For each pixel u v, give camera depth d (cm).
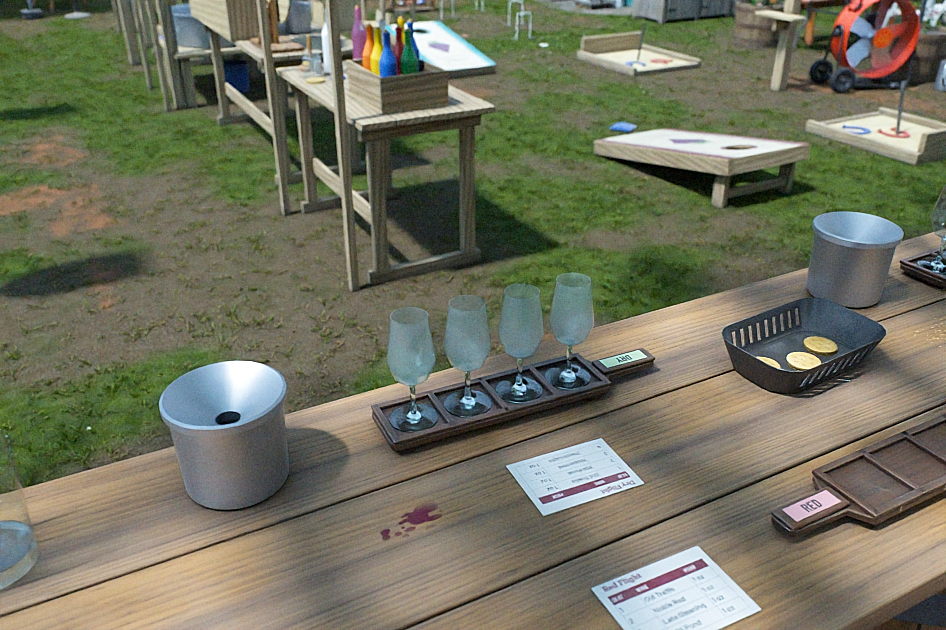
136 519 95.7
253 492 96.4
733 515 96.5
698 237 421.9
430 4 1143.6
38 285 373.5
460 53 768.1
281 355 319.7
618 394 118.5
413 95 345.9
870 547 91.9
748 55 832.9
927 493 96.1
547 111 641.0
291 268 389.3
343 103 328.8
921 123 594.3
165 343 327.9
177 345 326.5
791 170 471.5
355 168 508.3
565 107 651.7
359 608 84.3
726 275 382.5
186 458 93.9
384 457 105.8
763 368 116.7
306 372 309.0
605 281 374.9
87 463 261.7
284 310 352.3
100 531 94.0
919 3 1146.2
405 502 98.4
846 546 92.1
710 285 373.3
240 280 378.0
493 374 118.0
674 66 766.3
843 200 468.9
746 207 459.3
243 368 101.4
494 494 99.6
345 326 340.0
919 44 705.9
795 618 83.2
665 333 134.0
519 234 425.5
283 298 362.2
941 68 695.8
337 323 342.2
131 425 279.6
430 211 454.0
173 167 521.0
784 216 447.4
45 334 334.2
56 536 93.3
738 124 605.4
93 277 380.2
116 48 866.2
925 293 146.6
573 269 388.3
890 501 94.3
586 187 485.8
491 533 93.8
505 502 98.4
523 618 83.2
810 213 451.3
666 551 91.4
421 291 368.1
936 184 492.6
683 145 493.6
